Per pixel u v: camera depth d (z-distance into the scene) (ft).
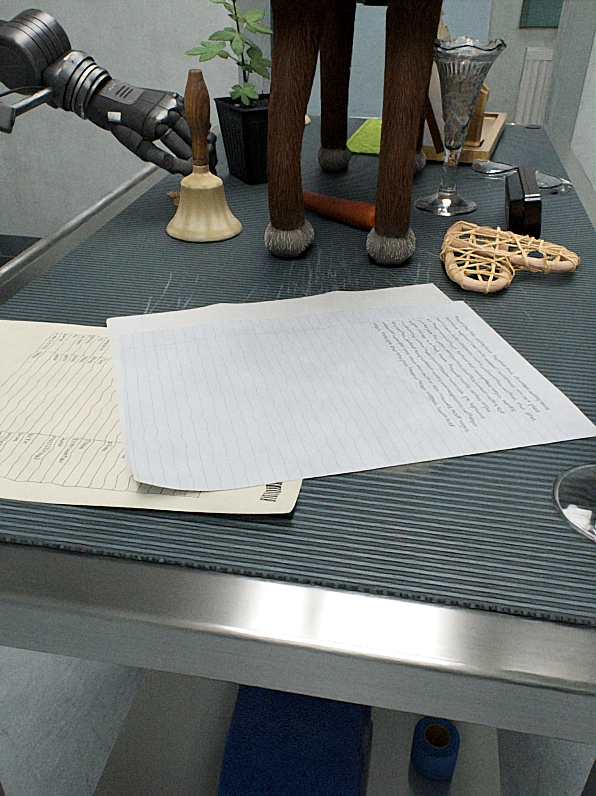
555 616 1.100
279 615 1.108
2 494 1.320
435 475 1.385
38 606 1.132
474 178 3.181
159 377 1.672
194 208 2.446
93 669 4.280
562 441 1.486
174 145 2.552
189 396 1.598
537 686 1.022
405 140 2.024
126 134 2.570
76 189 9.053
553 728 1.060
